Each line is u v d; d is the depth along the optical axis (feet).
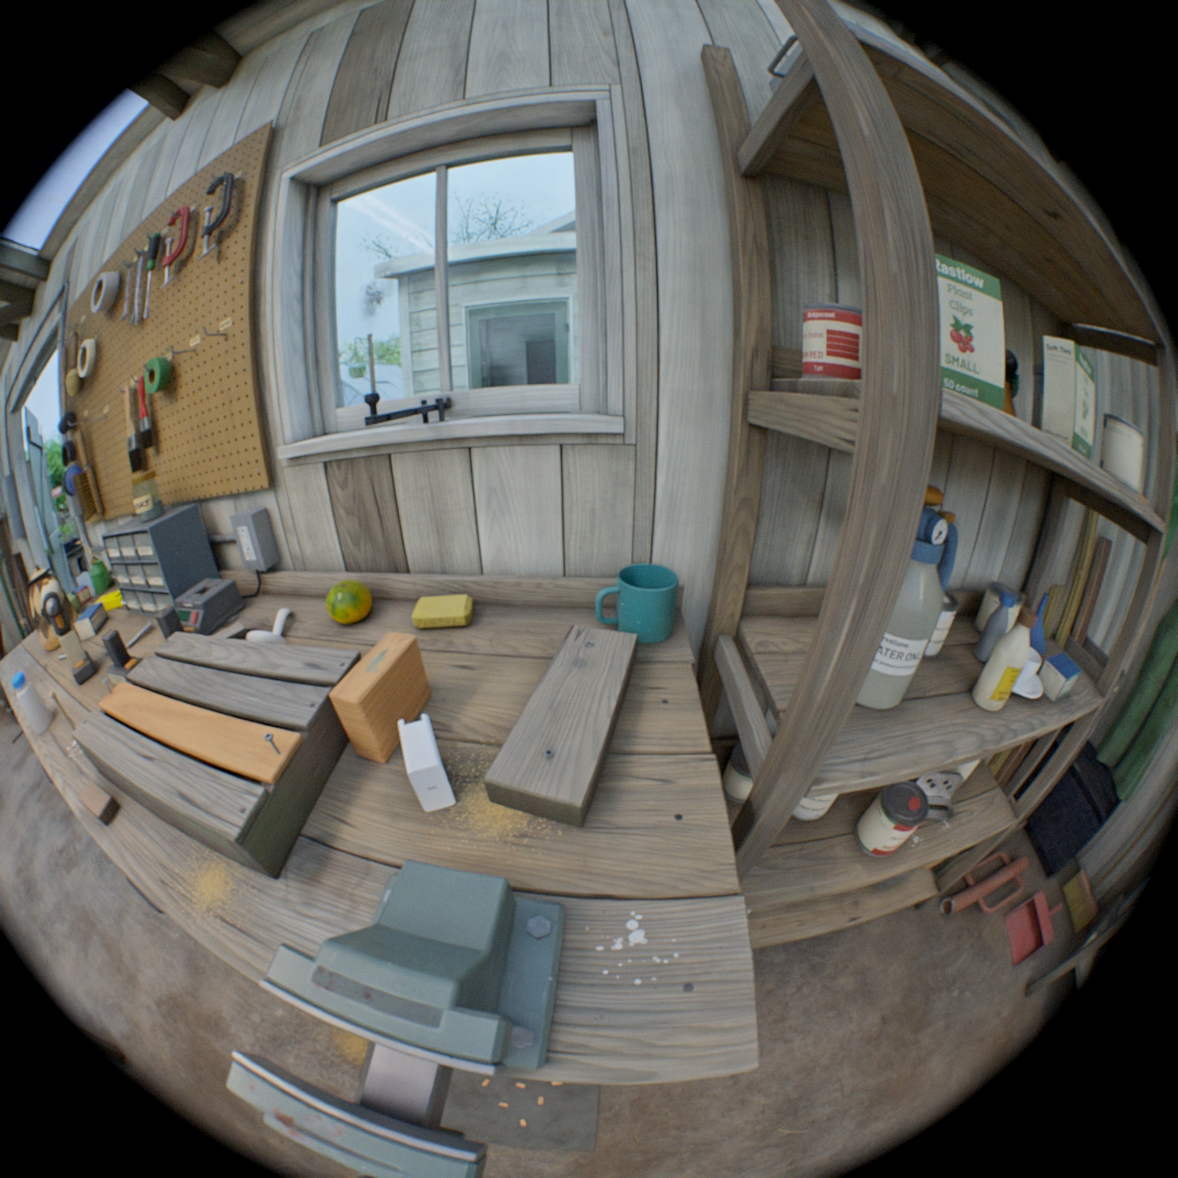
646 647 1.794
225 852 0.735
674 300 1.517
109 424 1.899
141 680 1.114
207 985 1.361
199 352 1.656
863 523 0.725
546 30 0.673
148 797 0.699
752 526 1.757
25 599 3.585
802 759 0.999
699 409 1.736
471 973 0.422
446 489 2.050
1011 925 1.134
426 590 2.196
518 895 0.825
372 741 1.154
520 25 0.639
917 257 0.408
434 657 1.757
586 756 1.109
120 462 2.062
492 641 1.869
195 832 0.720
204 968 1.521
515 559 2.190
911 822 1.456
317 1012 0.272
